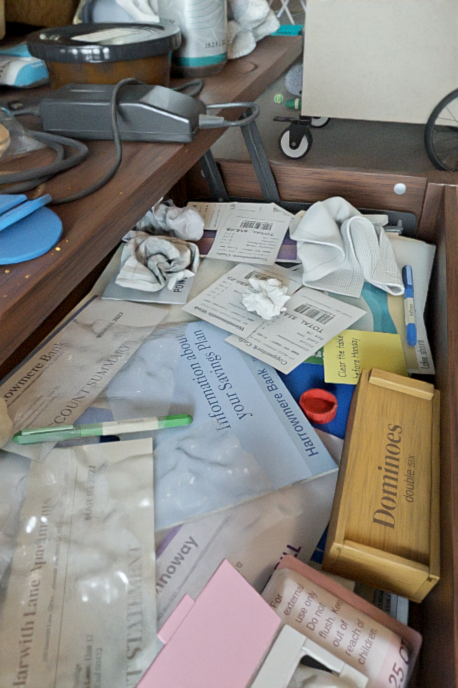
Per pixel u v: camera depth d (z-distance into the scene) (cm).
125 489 40.1
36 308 24.4
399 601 38.6
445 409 41.3
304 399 48.3
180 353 52.5
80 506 39.1
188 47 51.7
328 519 39.3
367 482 38.1
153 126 37.8
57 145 37.3
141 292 60.1
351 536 34.9
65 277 26.3
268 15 62.8
